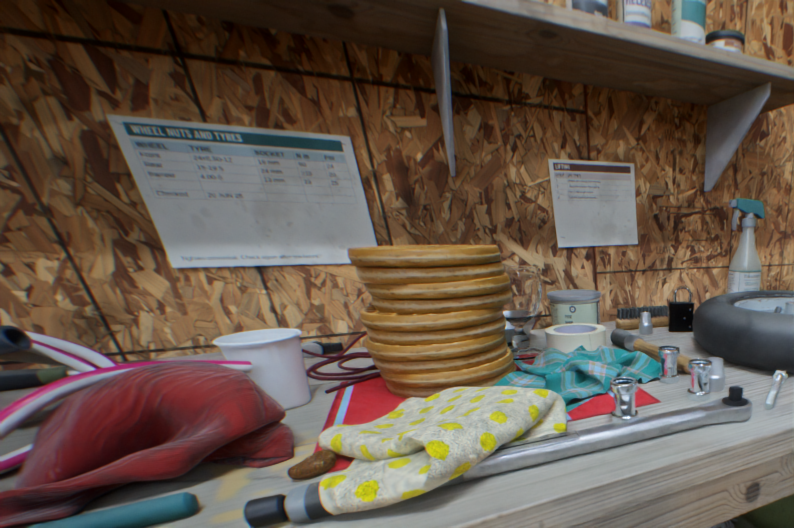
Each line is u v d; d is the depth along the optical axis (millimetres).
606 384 571
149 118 594
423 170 770
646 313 910
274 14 577
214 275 683
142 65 578
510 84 790
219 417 366
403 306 504
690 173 1029
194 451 351
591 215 943
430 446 318
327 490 316
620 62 735
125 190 608
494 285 542
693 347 809
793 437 488
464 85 757
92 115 572
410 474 322
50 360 468
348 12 571
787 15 1012
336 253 746
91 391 344
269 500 309
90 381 367
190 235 651
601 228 964
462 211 822
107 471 327
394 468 333
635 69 766
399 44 668
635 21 743
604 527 425
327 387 593
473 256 506
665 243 1062
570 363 594
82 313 628
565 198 903
